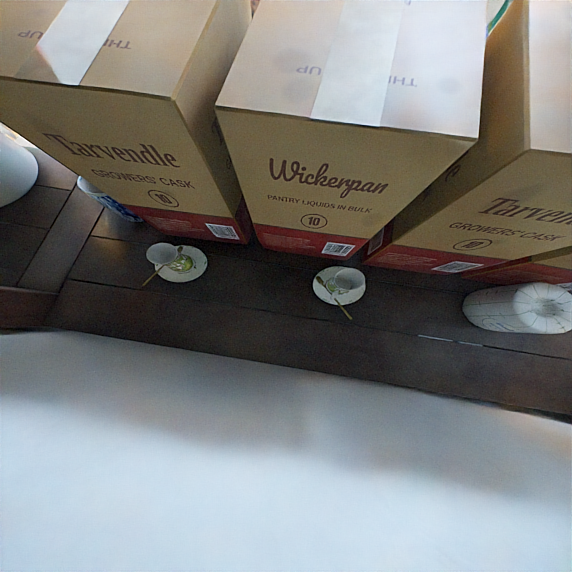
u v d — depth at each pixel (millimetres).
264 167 192
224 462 147
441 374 386
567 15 164
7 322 351
